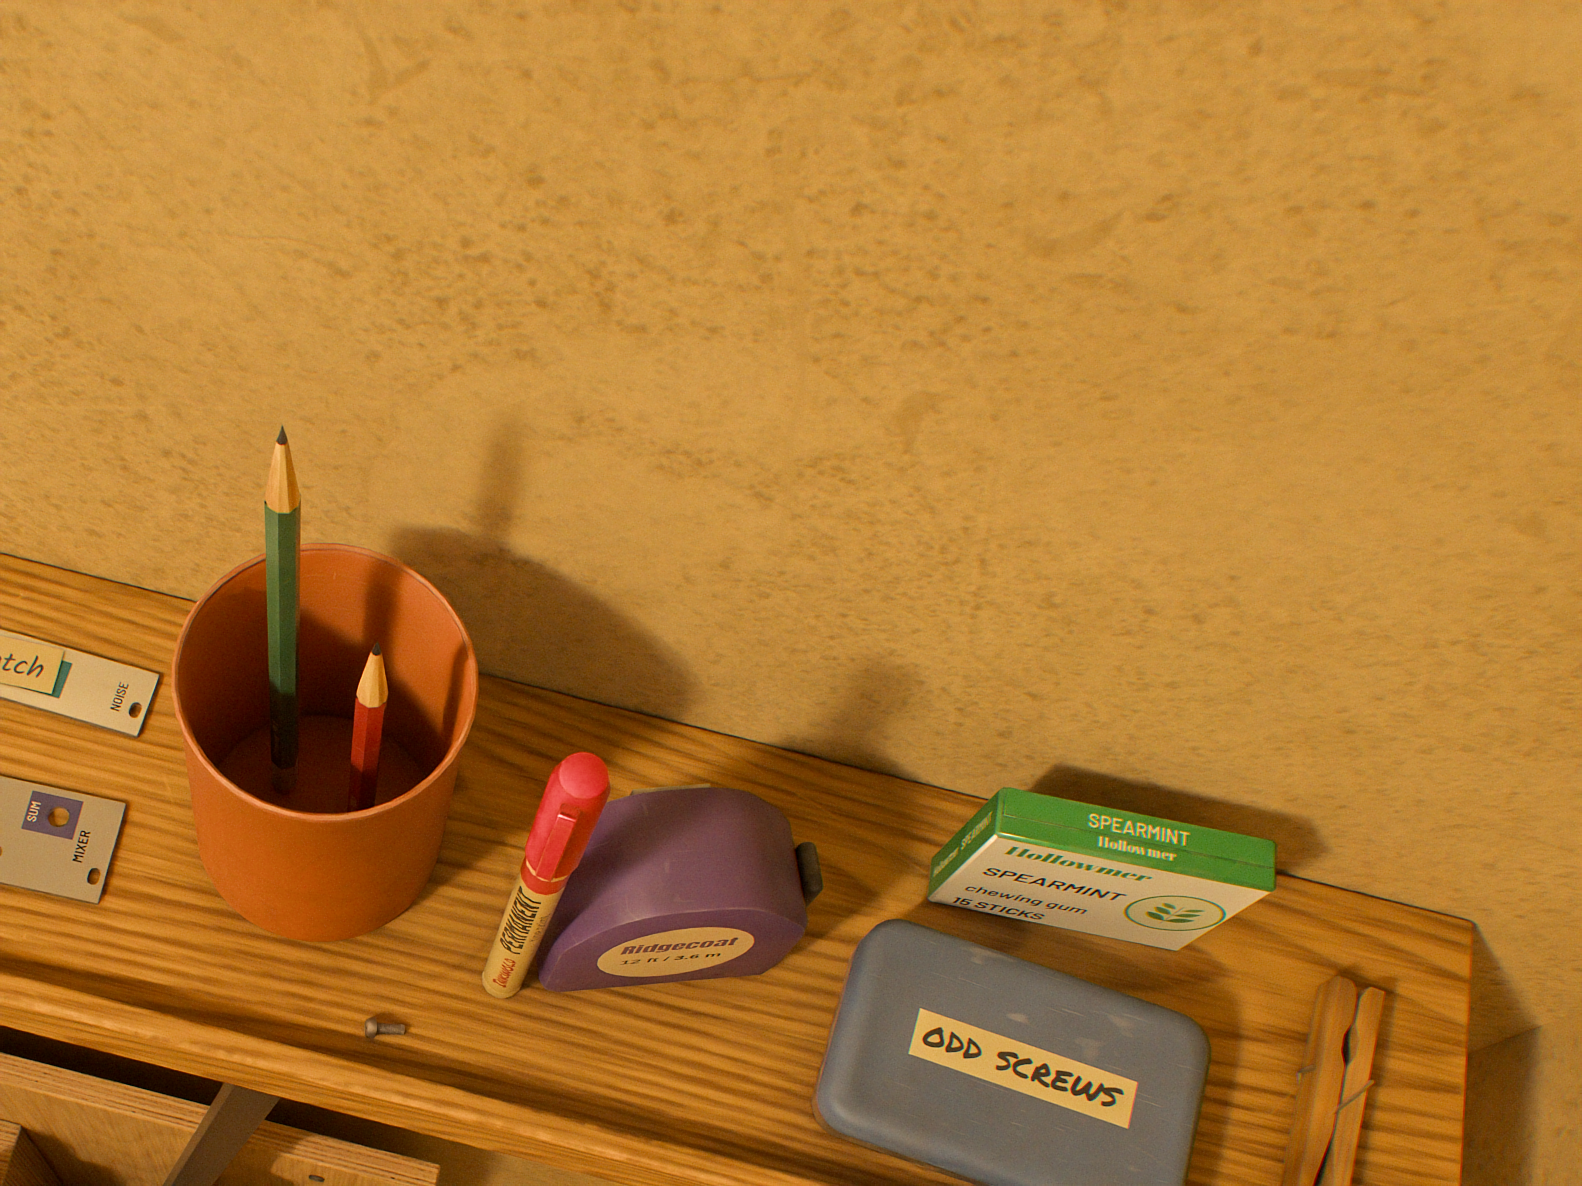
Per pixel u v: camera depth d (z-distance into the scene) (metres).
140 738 0.476
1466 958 0.479
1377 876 0.474
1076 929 0.472
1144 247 0.292
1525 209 0.267
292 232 0.340
